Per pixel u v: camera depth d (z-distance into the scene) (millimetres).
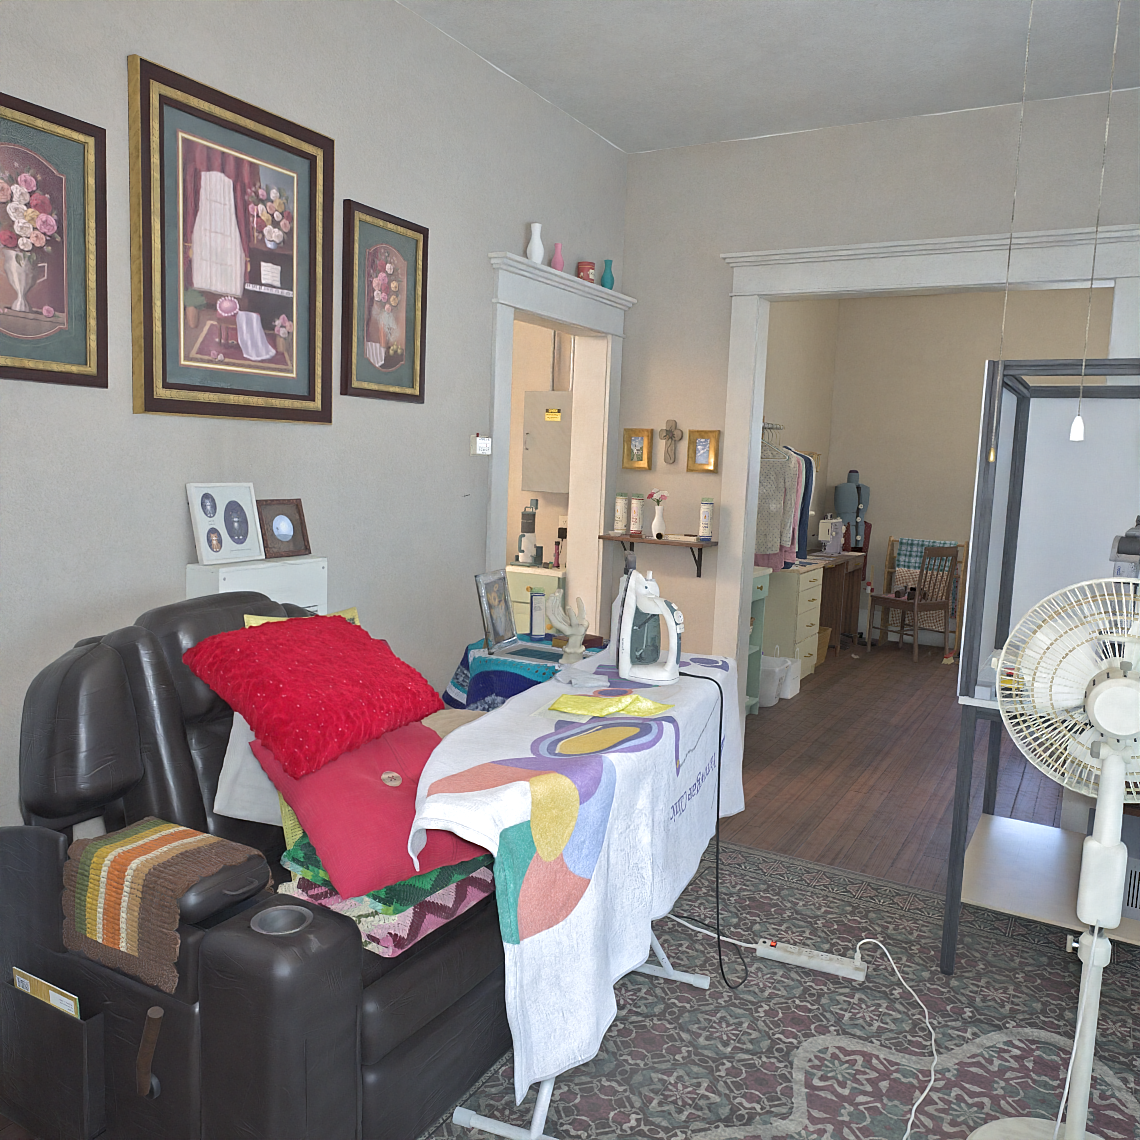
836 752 4930
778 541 5716
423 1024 1903
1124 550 2550
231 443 2707
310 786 1815
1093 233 3645
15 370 2133
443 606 3648
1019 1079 2323
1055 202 3751
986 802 3477
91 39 2246
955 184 3920
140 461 2459
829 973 2774
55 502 2271
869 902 3235
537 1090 2215
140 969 1723
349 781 1847
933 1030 2512
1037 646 1959
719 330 4459
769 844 3709
